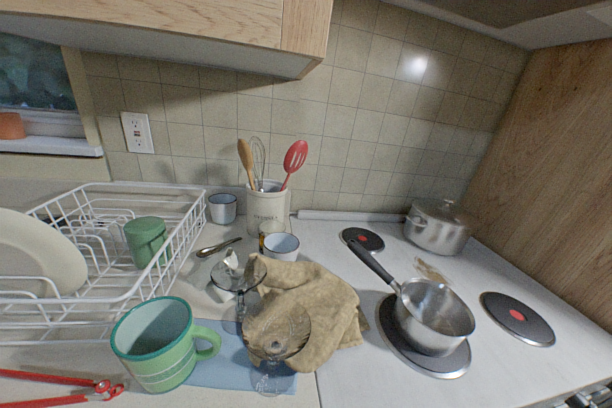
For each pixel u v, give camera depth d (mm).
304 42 303
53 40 398
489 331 443
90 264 432
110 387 260
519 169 701
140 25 262
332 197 802
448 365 359
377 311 450
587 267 529
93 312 365
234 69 556
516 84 706
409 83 649
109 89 527
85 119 556
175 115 585
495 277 622
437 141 763
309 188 767
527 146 679
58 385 265
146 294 415
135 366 229
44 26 292
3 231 268
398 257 650
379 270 458
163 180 665
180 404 273
